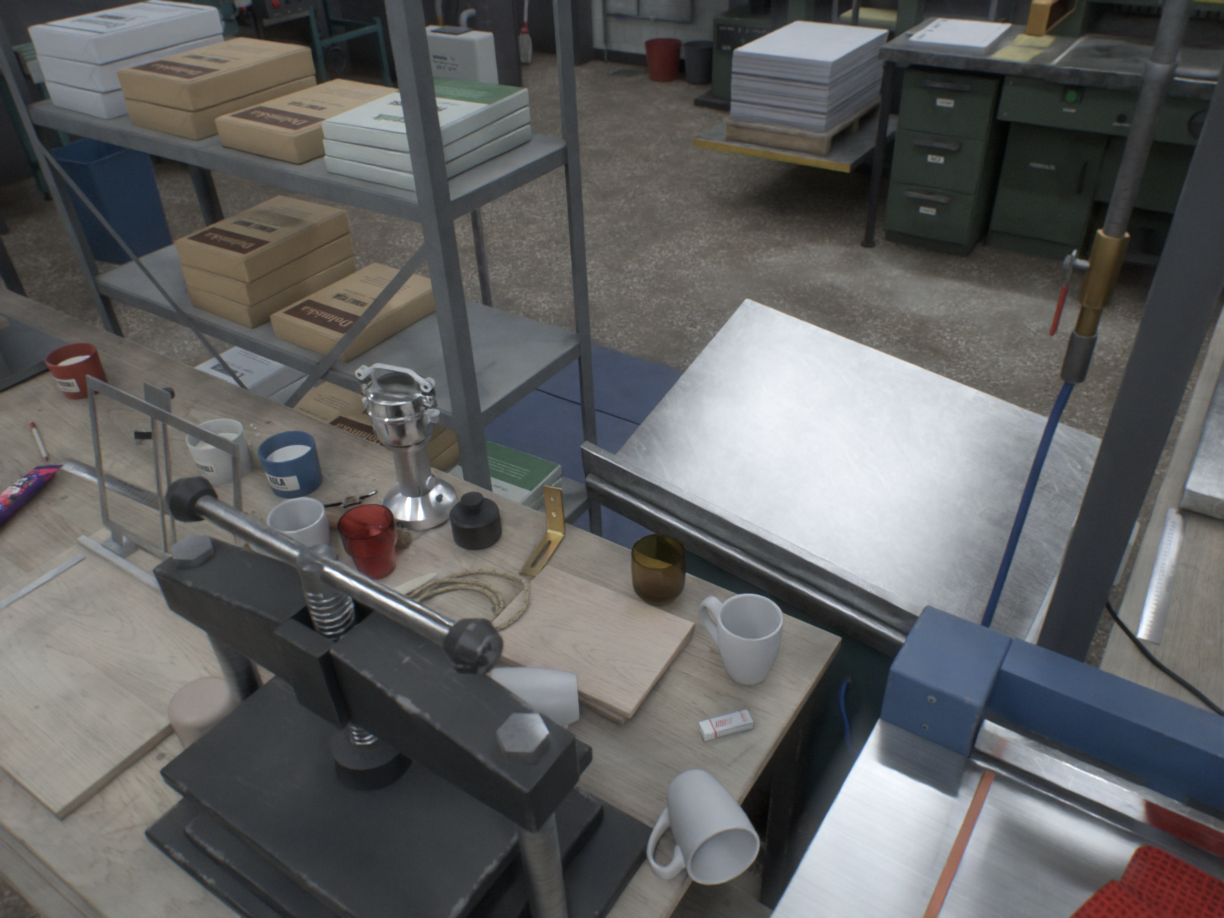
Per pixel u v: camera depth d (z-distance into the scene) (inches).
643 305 162.04
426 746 32.44
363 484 64.93
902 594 64.45
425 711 31.71
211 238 79.97
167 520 62.48
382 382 57.06
